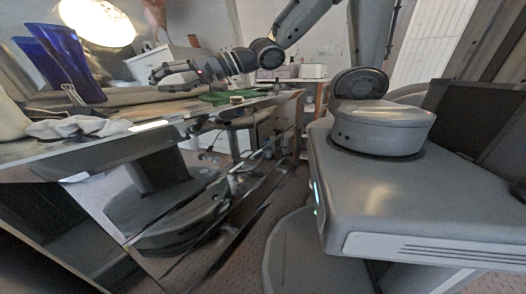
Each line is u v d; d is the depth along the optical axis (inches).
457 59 10.50
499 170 7.96
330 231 6.07
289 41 13.05
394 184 7.23
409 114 9.01
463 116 9.75
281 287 17.93
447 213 5.73
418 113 9.15
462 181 7.38
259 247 30.11
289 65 44.90
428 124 8.43
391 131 8.46
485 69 8.80
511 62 7.85
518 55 7.62
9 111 8.79
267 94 26.97
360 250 6.24
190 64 12.66
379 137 8.79
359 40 11.71
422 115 8.77
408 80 30.23
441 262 6.09
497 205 6.04
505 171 7.77
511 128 7.59
